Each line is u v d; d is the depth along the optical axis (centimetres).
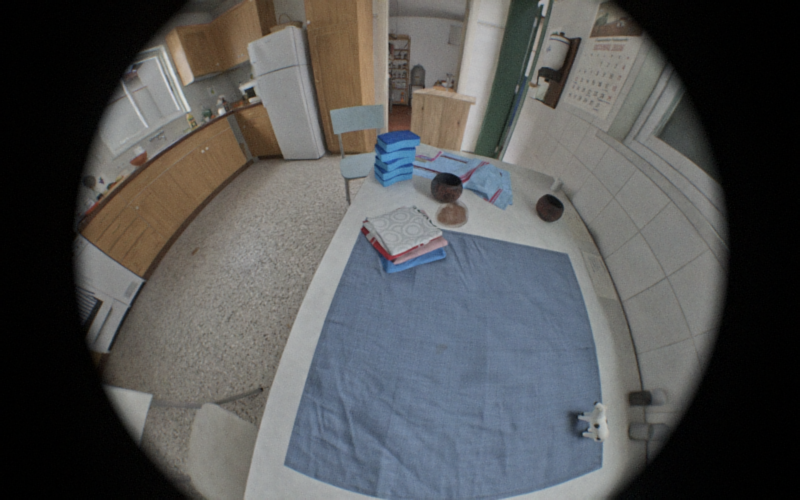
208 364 70.5
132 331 62.4
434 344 26.3
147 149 86.3
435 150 64.0
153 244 97.8
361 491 12.7
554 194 55.9
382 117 109.6
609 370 20.4
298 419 18.2
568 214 48.9
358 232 39.7
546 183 60.5
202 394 58.5
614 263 34.5
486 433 17.8
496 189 50.3
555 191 56.4
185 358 67.8
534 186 57.5
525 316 28.9
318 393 21.0
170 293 92.5
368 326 27.8
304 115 162.0
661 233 20.1
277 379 21.3
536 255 37.6
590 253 38.8
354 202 45.9
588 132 42.8
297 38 99.1
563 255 38.0
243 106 150.3
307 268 118.7
